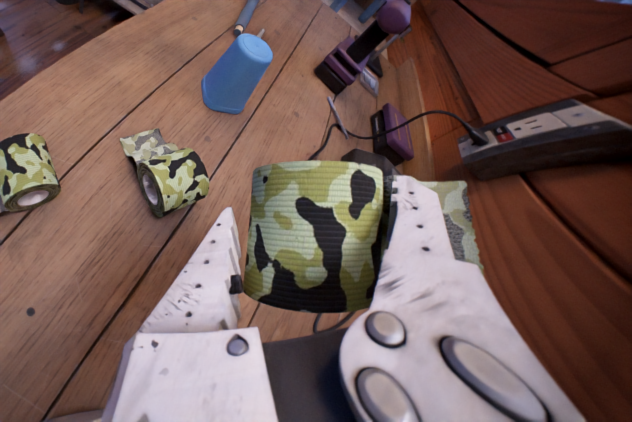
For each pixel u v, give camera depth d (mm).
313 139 426
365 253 77
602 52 329
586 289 228
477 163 324
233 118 379
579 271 235
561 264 242
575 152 270
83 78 317
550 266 245
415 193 78
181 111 350
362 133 499
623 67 305
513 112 347
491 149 312
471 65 478
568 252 244
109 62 344
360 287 74
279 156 378
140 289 232
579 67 331
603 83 304
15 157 192
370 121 538
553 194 274
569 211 260
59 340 181
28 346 170
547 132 279
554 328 226
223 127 364
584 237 246
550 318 229
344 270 75
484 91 411
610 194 254
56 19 1485
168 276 248
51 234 223
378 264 81
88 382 174
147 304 227
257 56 303
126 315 215
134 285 232
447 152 432
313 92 493
